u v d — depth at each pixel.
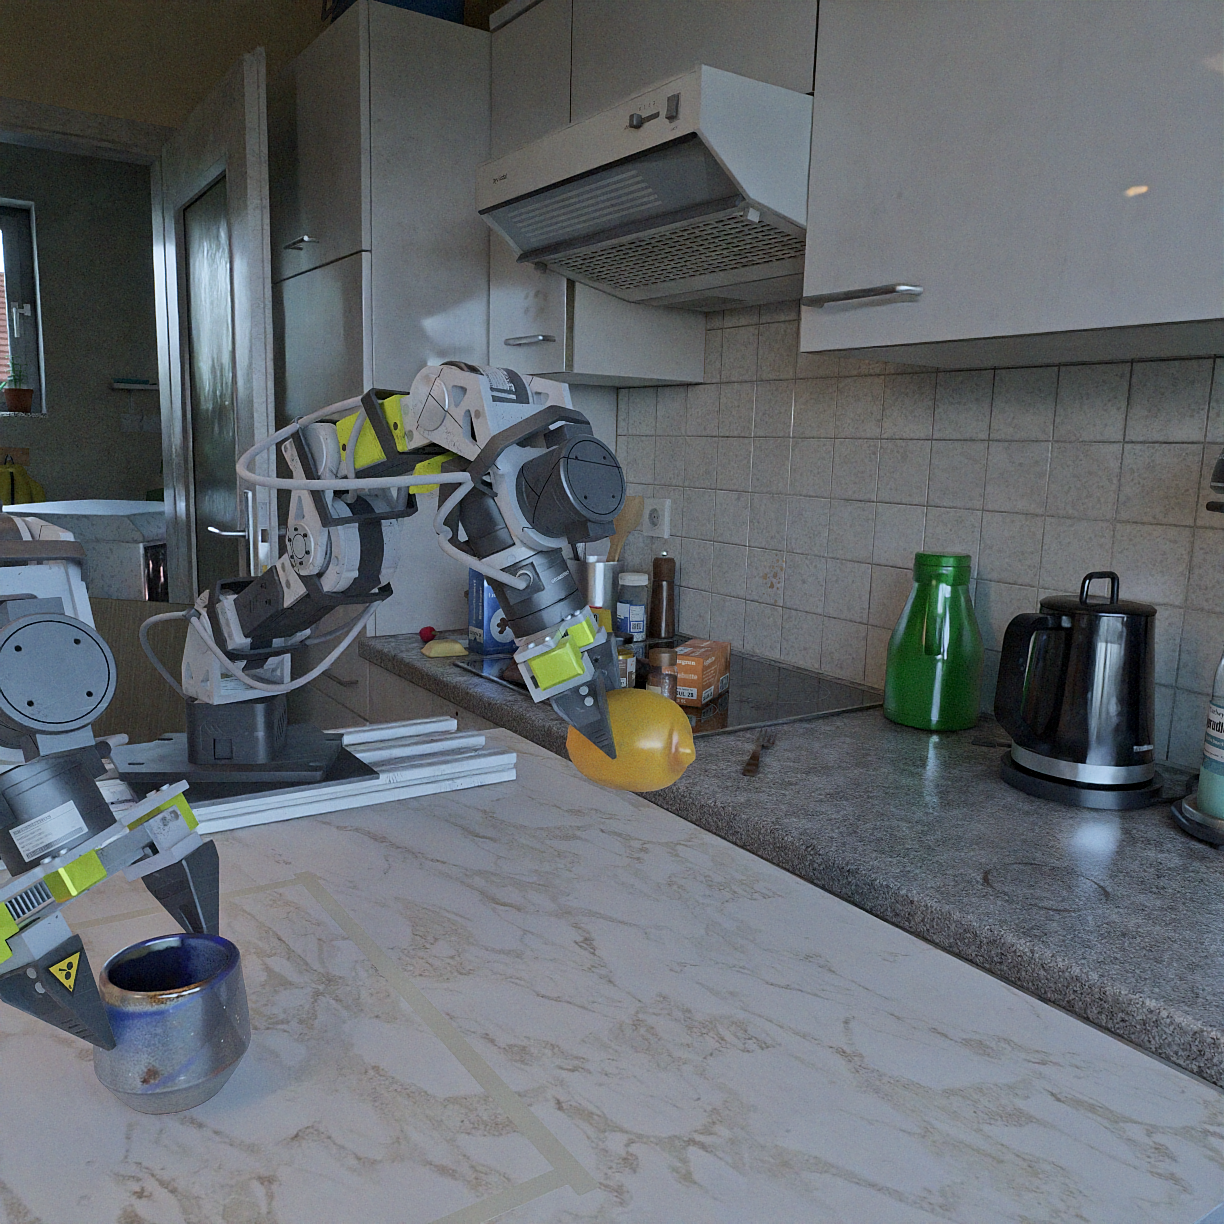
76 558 0.524
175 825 0.586
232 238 2.163
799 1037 0.620
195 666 0.957
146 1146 0.510
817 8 1.332
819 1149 0.521
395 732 1.149
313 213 2.159
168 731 2.259
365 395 0.729
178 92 2.726
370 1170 0.498
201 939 0.571
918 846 1.046
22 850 0.513
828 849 1.031
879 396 1.704
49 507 3.755
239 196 2.096
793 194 1.353
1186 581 1.316
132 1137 0.517
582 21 1.764
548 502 0.641
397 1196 0.481
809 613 1.873
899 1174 0.505
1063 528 1.449
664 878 0.842
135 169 4.592
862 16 1.270
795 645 1.907
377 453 0.743
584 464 0.642
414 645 1.996
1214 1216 0.490
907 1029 0.632
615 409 2.322
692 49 1.535
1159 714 1.355
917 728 1.493
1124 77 1.011
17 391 4.464
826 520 1.821
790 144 1.338
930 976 0.696
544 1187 0.489
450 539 0.699
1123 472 1.373
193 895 0.575
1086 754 1.176
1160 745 1.357
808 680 1.763
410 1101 0.550
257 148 2.044
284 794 0.925
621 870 0.856
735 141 1.289
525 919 0.763
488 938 0.732
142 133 2.687
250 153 2.038
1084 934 0.863
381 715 2.038
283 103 2.267
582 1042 0.608
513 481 0.659
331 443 0.775
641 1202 0.481
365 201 1.944
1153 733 1.196
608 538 2.364
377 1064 0.582
